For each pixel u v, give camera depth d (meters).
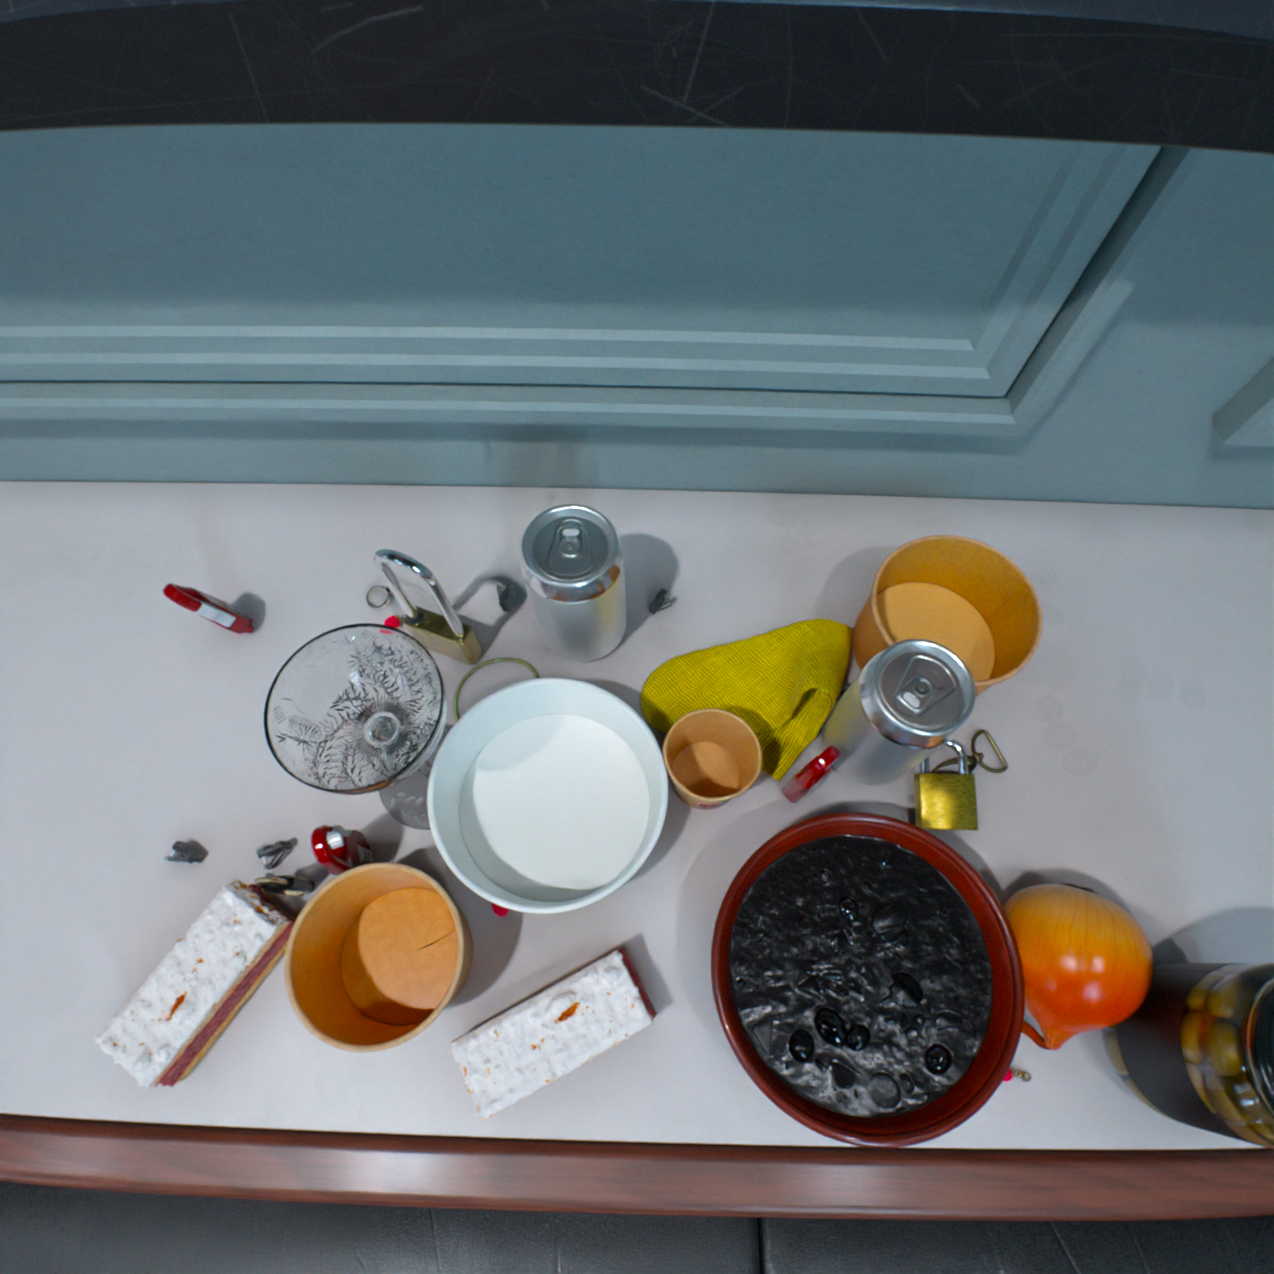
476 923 0.494
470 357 0.483
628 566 0.601
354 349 0.481
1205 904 0.499
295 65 0.251
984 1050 0.421
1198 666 0.568
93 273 0.435
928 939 0.448
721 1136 0.446
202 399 0.502
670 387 0.506
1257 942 0.489
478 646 0.558
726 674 0.557
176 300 0.454
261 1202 0.476
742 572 0.599
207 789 0.529
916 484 0.614
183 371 0.492
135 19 0.237
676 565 0.601
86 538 0.611
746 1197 0.432
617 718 0.514
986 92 0.254
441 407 0.502
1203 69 0.242
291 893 0.481
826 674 0.516
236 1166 0.437
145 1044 0.428
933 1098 0.415
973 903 0.451
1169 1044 0.395
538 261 0.424
